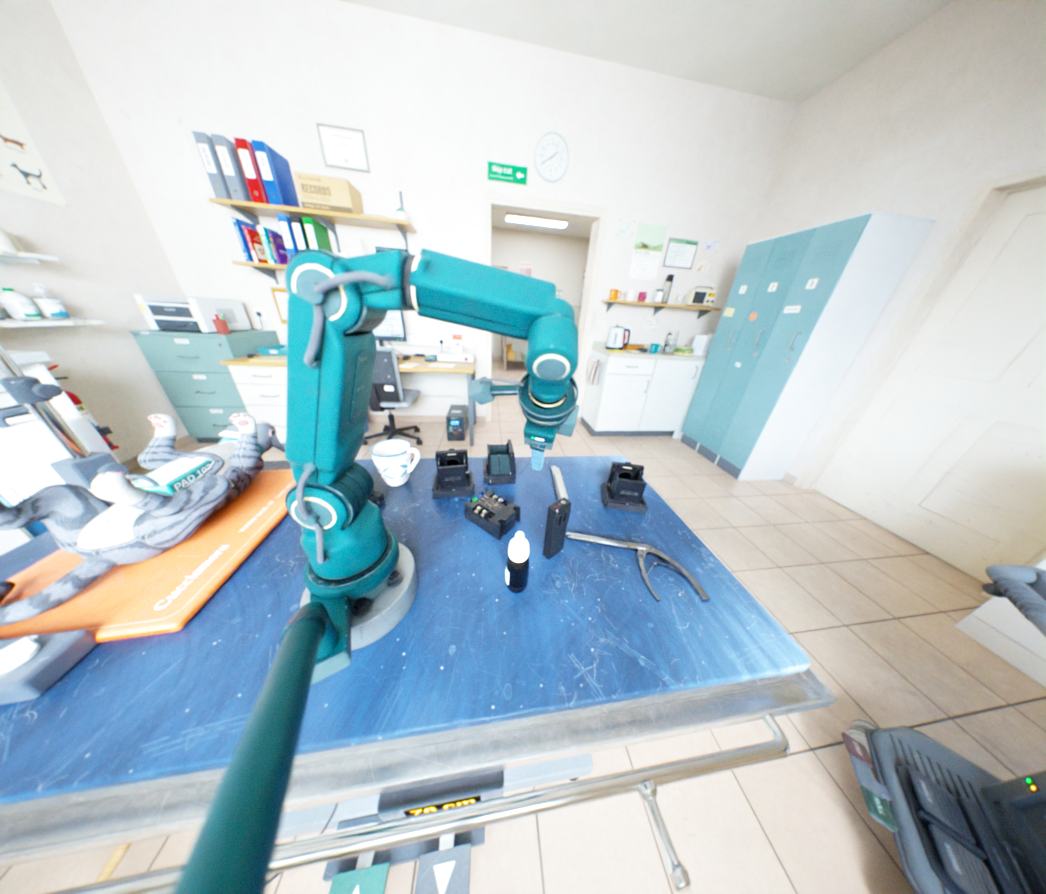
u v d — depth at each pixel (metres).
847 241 1.522
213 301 1.948
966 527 1.470
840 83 1.905
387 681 0.320
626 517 0.613
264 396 1.968
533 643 0.367
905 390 1.680
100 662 0.319
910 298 1.593
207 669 0.320
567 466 0.804
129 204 1.843
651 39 1.747
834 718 0.883
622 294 2.637
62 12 1.535
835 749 0.818
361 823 0.592
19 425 0.550
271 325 2.352
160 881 0.224
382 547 0.358
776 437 2.060
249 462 0.544
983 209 1.366
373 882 0.519
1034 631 1.020
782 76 1.939
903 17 1.533
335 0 1.643
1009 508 1.353
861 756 0.709
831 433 1.955
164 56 1.649
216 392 2.056
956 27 1.432
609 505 0.624
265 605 0.390
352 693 0.308
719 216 2.450
